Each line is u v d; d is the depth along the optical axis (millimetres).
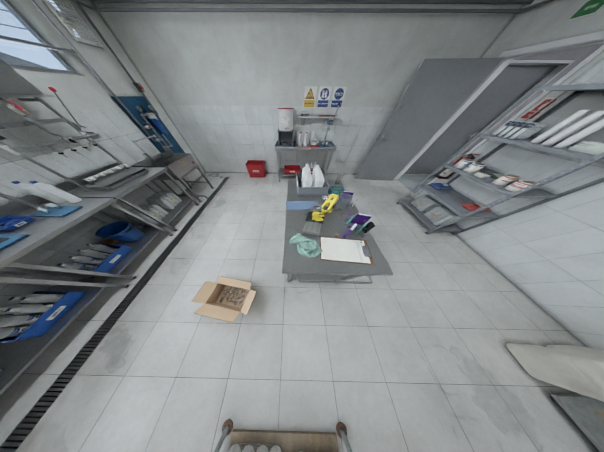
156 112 2079
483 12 1398
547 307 1243
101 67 1532
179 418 826
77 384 921
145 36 1636
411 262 1614
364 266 748
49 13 1199
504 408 860
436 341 1094
